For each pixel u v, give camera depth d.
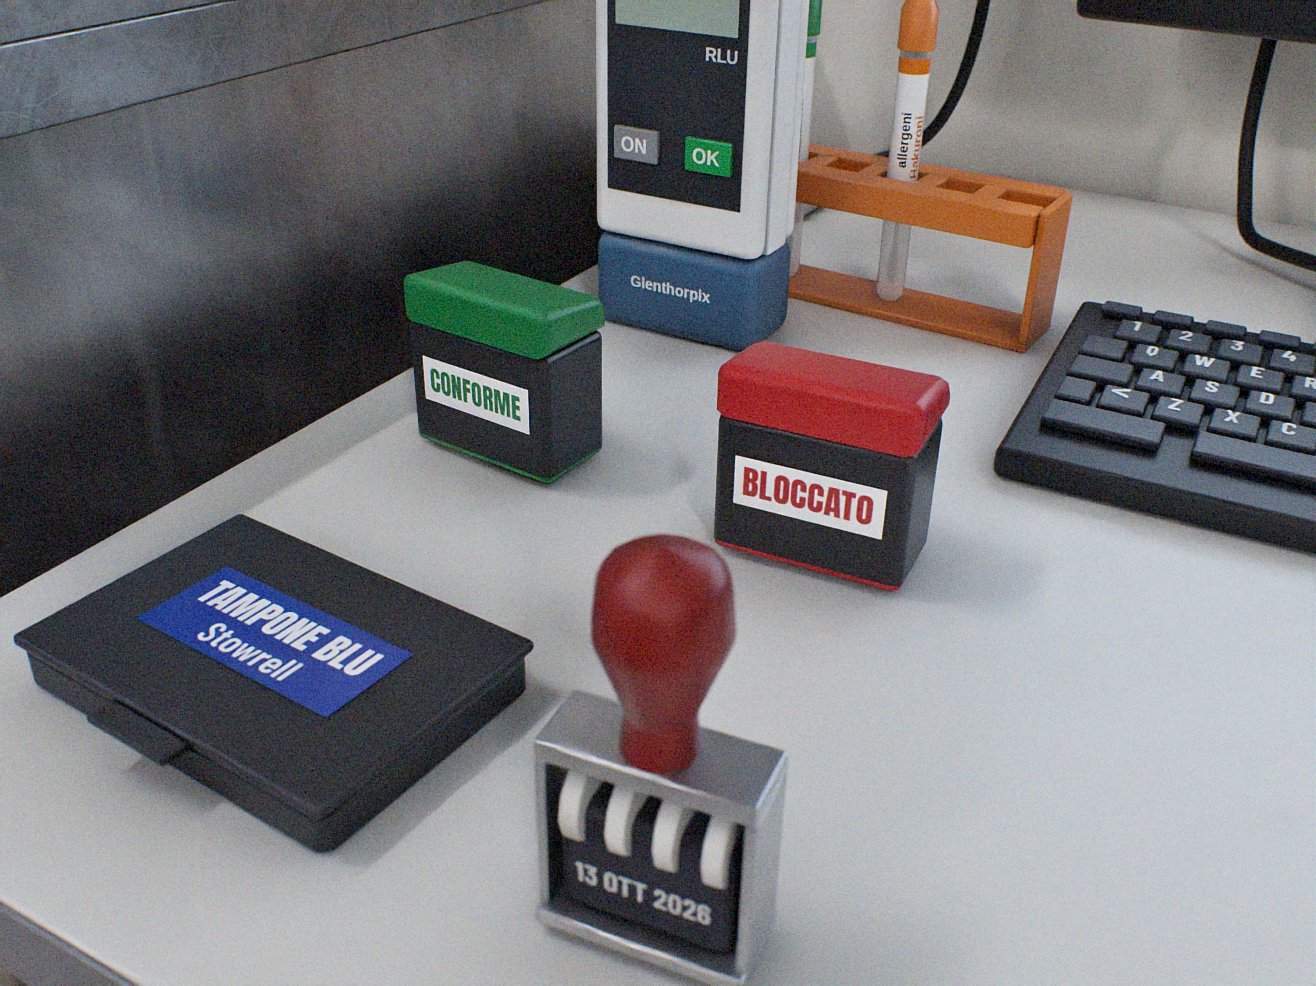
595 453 0.449
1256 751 0.325
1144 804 0.308
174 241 0.485
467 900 0.279
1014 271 0.624
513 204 0.673
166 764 0.295
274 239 0.530
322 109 0.535
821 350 0.537
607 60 0.502
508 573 0.389
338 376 0.587
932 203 0.527
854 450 0.363
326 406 0.586
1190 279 0.619
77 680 0.320
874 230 0.673
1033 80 0.736
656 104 0.500
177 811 0.300
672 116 0.499
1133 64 0.706
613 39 0.497
